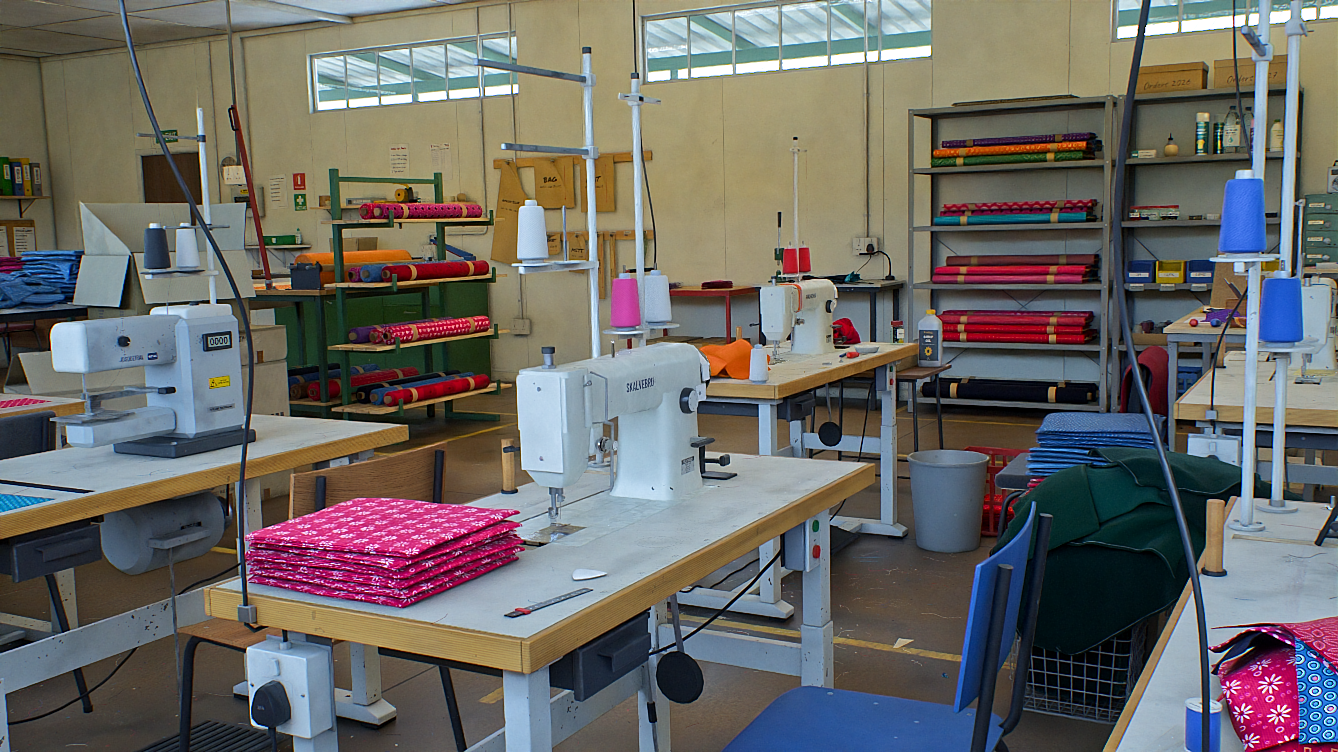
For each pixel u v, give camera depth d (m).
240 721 3.237
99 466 2.709
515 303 10.086
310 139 10.939
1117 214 1.069
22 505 2.331
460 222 8.081
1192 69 7.136
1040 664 3.148
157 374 2.868
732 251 9.093
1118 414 3.548
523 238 2.313
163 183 11.921
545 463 1.979
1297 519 1.990
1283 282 1.935
